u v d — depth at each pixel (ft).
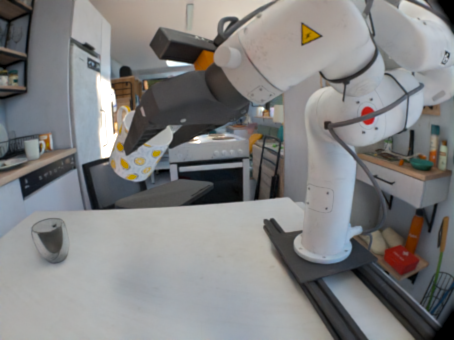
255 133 11.996
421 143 2.971
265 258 1.674
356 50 0.548
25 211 2.637
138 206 3.128
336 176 1.256
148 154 1.160
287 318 1.078
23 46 3.810
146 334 1.008
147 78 17.917
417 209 2.921
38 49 3.892
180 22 8.336
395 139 3.643
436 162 2.537
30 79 4.016
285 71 0.631
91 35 5.013
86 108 5.030
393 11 0.691
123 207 3.110
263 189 6.780
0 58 3.268
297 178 4.894
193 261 1.691
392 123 0.958
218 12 7.502
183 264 1.655
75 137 4.504
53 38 3.891
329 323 0.940
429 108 2.636
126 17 7.110
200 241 1.976
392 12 0.698
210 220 2.369
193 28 9.183
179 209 2.671
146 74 18.012
